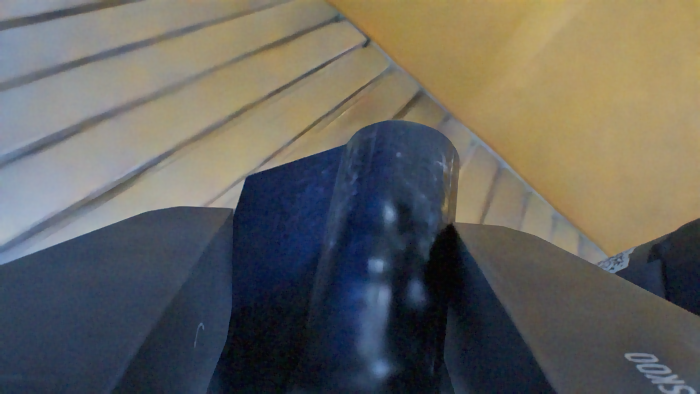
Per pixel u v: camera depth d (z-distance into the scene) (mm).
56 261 82
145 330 64
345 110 608
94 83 413
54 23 427
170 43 498
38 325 64
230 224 111
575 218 773
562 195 763
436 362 97
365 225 106
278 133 508
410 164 113
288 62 600
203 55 516
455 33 727
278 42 627
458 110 763
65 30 430
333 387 89
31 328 63
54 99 381
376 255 102
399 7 742
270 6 675
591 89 701
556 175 756
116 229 97
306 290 109
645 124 691
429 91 771
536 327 72
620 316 77
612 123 705
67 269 79
